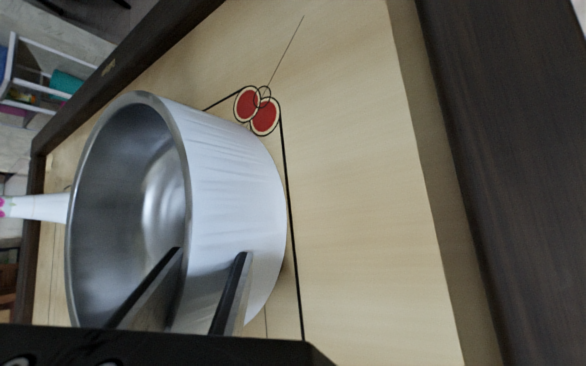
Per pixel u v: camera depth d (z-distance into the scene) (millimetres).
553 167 92
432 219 128
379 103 150
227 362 67
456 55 113
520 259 94
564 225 89
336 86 167
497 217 99
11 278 1745
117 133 202
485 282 101
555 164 91
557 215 90
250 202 145
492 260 99
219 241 125
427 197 130
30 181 539
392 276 136
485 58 107
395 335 132
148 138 219
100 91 364
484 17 108
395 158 141
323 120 170
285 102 190
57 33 1675
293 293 169
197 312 123
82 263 206
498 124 102
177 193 241
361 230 148
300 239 170
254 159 164
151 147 230
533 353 90
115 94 371
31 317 492
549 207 91
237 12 234
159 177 248
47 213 361
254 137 188
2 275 1710
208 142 139
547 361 87
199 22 266
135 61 312
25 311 487
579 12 587
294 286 169
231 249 131
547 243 90
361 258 146
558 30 95
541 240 91
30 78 2013
